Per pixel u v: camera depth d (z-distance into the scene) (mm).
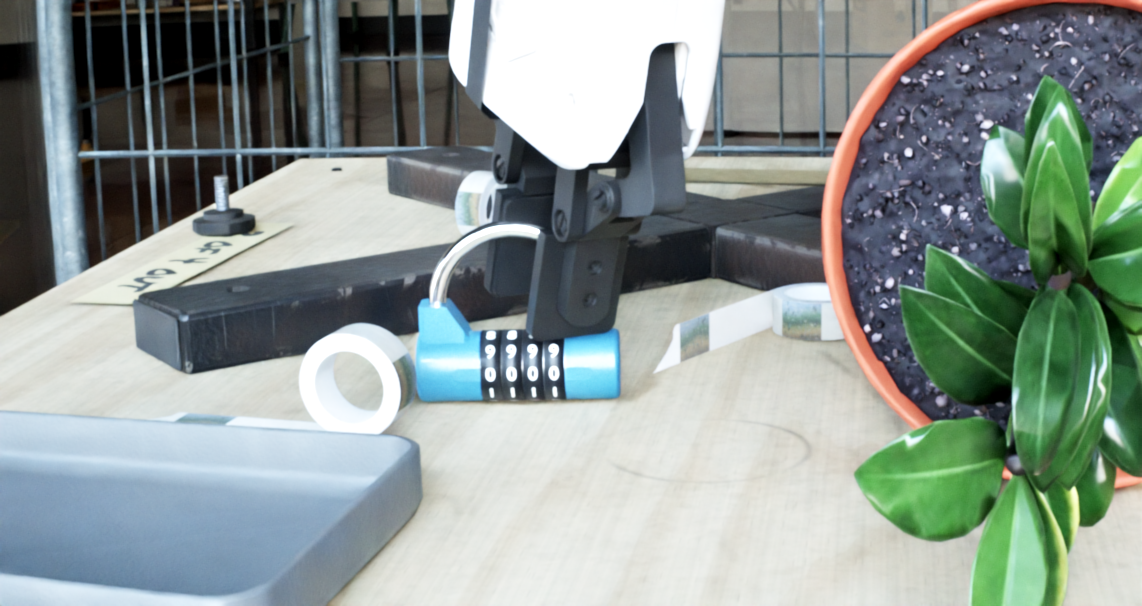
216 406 641
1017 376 366
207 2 9399
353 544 469
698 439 590
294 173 1155
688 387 650
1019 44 508
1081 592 452
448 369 621
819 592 460
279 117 6221
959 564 475
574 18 537
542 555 492
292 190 1090
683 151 568
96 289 829
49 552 488
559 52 547
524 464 570
